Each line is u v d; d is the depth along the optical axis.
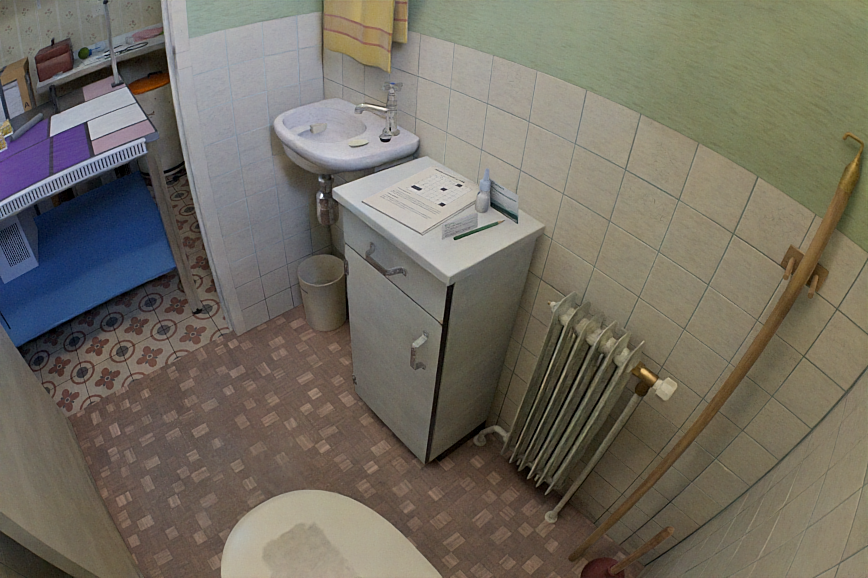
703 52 0.556
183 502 1.231
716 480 0.847
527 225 0.961
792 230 0.561
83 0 1.834
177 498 1.237
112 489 1.212
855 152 0.427
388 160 1.118
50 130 1.375
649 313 0.853
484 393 1.323
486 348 1.150
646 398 0.938
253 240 1.559
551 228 0.965
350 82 1.277
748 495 0.754
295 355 1.697
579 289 0.974
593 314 0.971
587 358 0.872
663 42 0.599
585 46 0.710
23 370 1.044
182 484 1.275
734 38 0.504
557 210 0.932
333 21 1.094
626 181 0.777
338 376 1.642
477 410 1.367
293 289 1.815
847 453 0.414
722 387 0.704
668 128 0.667
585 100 0.766
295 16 1.181
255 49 1.167
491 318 1.074
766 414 0.702
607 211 0.838
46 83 1.670
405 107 1.148
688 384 0.835
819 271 0.537
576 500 1.287
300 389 1.589
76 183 1.183
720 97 0.570
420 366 1.056
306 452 1.414
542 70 0.802
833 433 0.511
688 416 0.861
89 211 1.935
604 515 1.209
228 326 1.761
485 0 0.813
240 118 1.270
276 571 0.744
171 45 1.027
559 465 1.145
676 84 0.618
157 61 2.431
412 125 1.159
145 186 2.101
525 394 1.073
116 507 1.170
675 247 0.752
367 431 1.488
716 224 0.670
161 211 1.461
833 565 0.269
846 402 0.529
